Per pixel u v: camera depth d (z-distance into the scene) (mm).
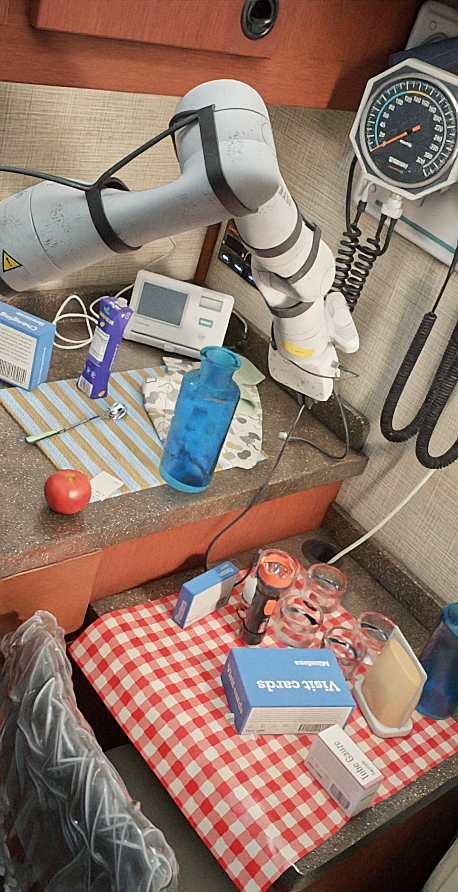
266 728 1345
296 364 1350
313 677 1385
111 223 920
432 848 1638
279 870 1195
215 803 1259
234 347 1850
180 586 1557
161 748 1318
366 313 1664
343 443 1717
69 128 1582
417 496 1643
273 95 1387
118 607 1478
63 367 1655
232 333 1901
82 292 1777
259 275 1203
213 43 1243
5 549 1247
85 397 1590
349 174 1515
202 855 1415
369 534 1653
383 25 1446
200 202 889
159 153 1729
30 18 1085
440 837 1627
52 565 1330
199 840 1433
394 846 1450
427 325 1431
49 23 1086
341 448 1701
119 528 1360
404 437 1546
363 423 1684
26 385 1548
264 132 883
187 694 1372
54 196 937
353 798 1264
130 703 1363
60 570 1347
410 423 1551
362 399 1702
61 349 1703
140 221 914
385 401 1511
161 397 1618
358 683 1463
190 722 1331
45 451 1437
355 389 1710
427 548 1645
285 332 1293
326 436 1720
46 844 1151
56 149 1589
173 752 1309
